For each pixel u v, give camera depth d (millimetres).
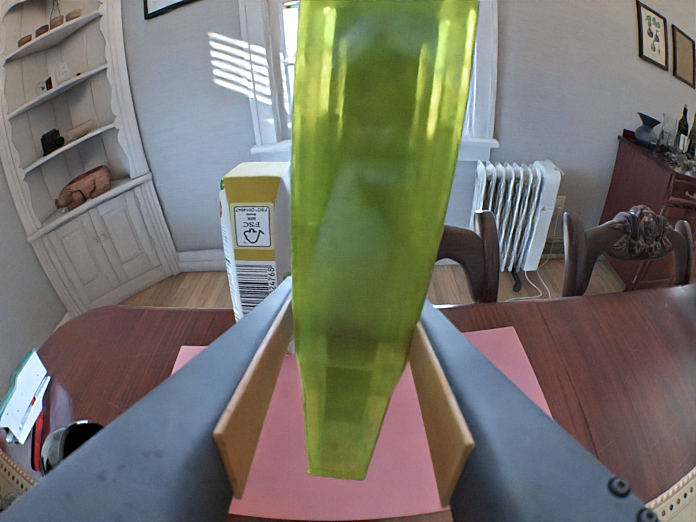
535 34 1001
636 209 421
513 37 1029
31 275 1069
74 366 334
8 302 887
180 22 999
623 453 209
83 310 1423
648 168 1014
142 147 1340
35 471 186
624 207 1248
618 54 953
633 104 1092
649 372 276
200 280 1724
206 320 411
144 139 1330
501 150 1353
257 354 53
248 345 55
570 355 325
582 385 290
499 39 1045
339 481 242
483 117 1253
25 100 833
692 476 138
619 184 1265
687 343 289
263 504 223
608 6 804
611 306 377
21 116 839
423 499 223
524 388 300
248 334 59
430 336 63
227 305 1552
